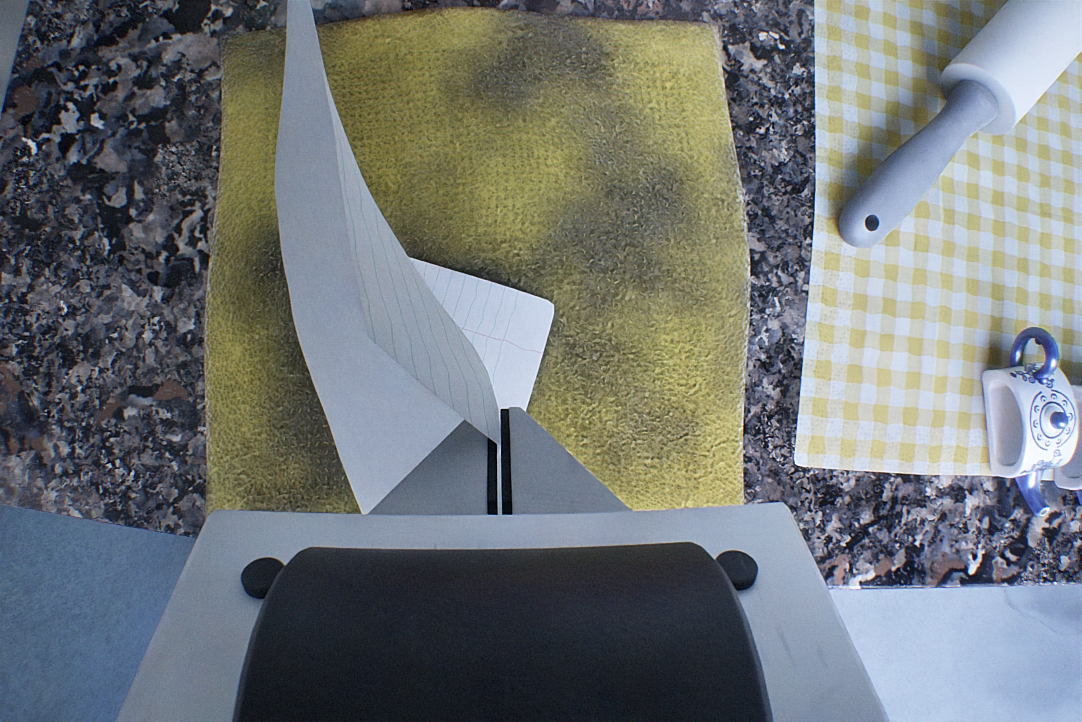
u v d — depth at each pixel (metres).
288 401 0.326
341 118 0.338
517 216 0.340
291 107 0.264
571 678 0.051
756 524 0.093
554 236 0.340
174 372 0.327
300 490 0.322
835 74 0.361
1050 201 0.365
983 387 0.350
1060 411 0.318
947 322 0.353
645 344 0.339
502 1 0.352
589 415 0.335
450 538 0.090
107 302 0.327
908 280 0.354
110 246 0.329
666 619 0.056
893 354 0.350
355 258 0.118
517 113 0.344
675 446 0.336
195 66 0.339
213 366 0.323
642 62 0.348
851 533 0.342
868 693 0.068
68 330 0.324
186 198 0.333
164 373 0.326
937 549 0.345
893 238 0.355
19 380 0.320
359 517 0.093
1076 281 0.362
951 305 0.354
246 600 0.078
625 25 0.349
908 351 0.351
